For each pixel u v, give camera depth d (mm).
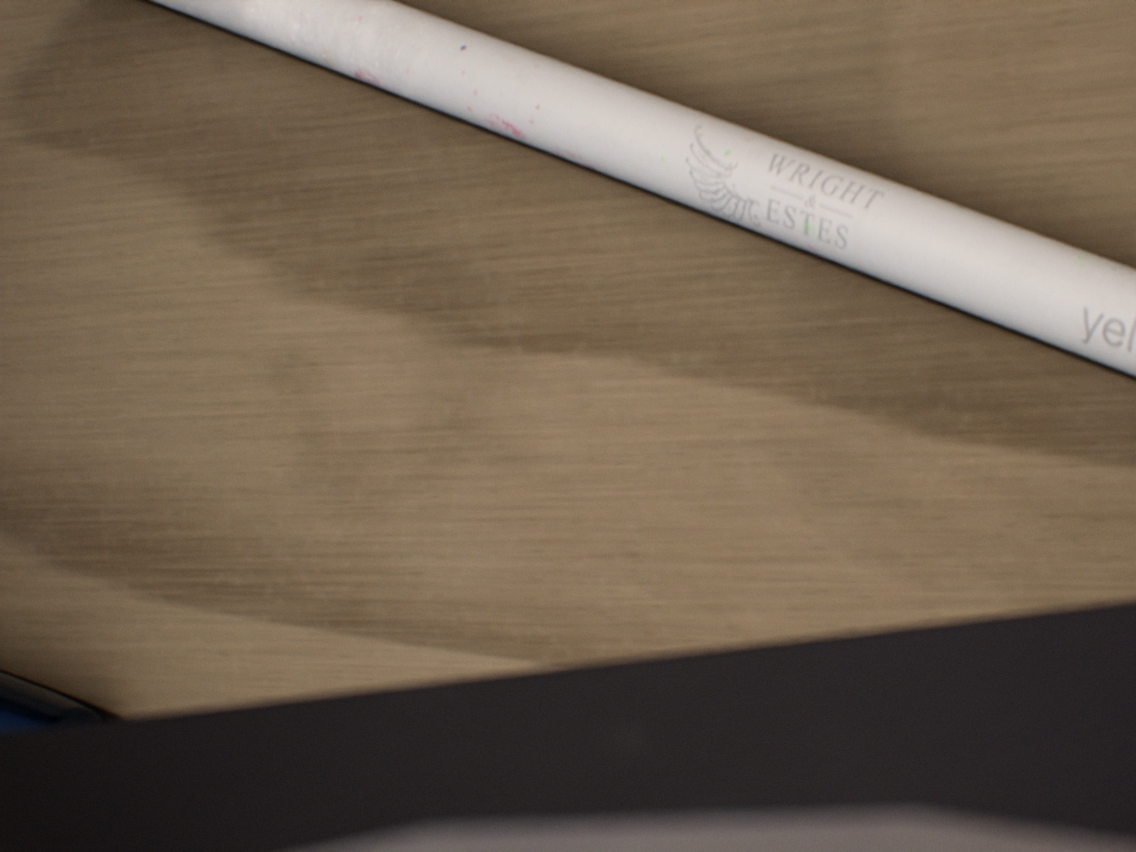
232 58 317
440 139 303
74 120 332
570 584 301
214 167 321
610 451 296
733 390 287
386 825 79
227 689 330
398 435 311
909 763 80
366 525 315
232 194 320
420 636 313
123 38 326
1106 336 254
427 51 292
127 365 332
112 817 81
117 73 327
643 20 287
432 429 309
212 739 85
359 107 309
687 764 81
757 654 87
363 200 310
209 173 321
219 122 320
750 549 288
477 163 301
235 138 319
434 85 292
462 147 302
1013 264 259
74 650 342
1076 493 268
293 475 320
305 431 318
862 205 267
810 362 282
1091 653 85
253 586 325
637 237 291
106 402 334
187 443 328
